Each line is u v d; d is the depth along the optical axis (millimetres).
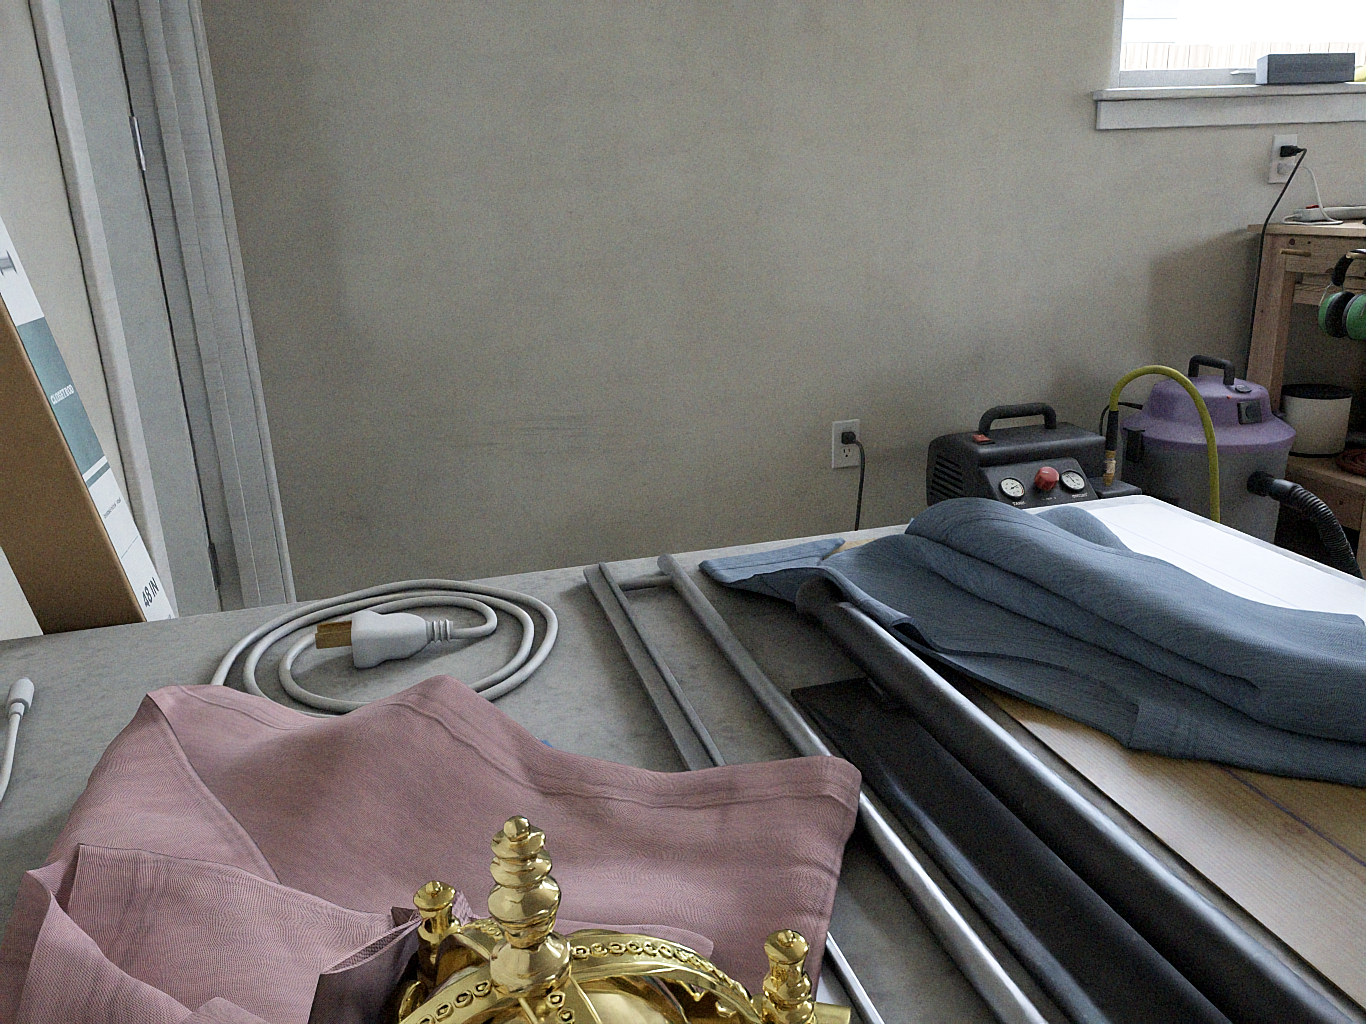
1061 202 2480
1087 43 2390
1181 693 429
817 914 300
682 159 2231
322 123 2039
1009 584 513
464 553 2344
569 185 2187
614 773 384
